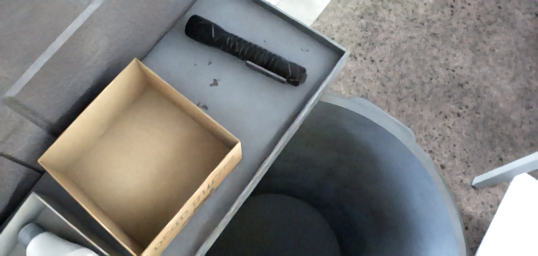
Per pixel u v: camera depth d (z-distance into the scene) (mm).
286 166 998
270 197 1277
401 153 665
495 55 1469
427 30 1499
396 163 701
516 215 1054
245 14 466
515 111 1397
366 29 1497
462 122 1382
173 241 386
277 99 432
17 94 311
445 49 1474
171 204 394
